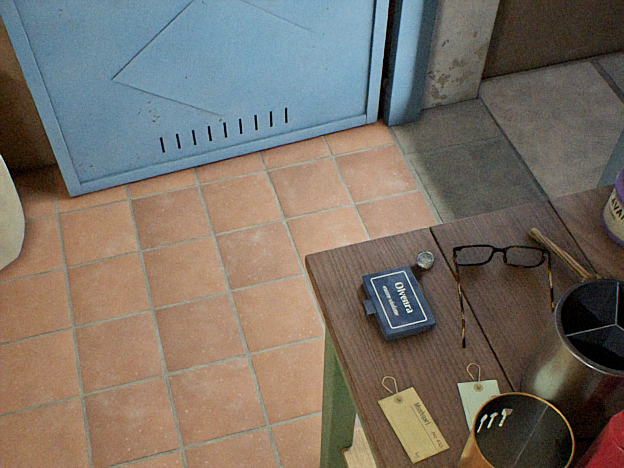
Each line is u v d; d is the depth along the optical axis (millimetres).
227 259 2115
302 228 2175
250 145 2319
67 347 1954
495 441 844
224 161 2343
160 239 2163
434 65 2324
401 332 985
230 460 1762
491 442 846
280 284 2060
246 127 2268
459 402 943
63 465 1763
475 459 734
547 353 837
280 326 1979
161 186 2286
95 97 2009
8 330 1989
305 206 2225
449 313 1022
